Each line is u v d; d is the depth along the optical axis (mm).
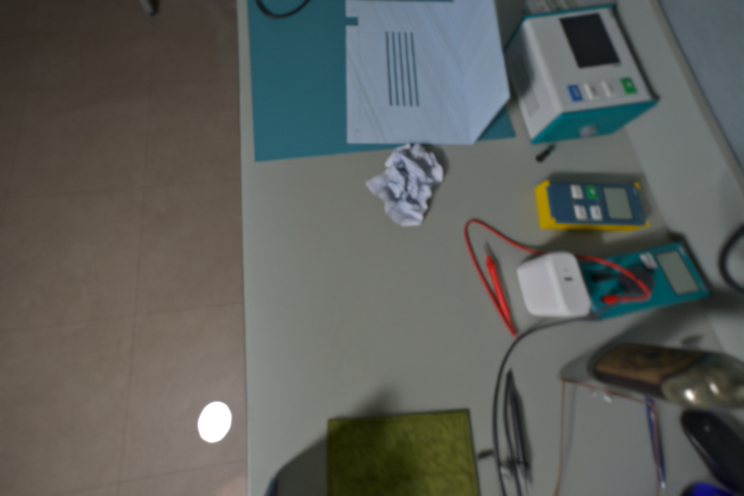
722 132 479
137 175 1498
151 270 1376
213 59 1698
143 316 1322
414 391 453
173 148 1543
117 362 1271
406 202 518
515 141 574
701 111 480
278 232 512
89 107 1591
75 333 1297
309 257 503
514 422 438
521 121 586
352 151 554
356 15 637
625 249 522
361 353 465
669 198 527
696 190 491
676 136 510
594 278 461
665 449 444
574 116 493
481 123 525
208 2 1804
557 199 507
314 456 427
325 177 542
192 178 1502
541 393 457
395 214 521
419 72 603
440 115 578
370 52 612
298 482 418
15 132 1538
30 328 1298
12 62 1645
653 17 531
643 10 545
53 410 1221
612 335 483
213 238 1424
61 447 1189
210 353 1290
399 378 457
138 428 1210
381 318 480
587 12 550
